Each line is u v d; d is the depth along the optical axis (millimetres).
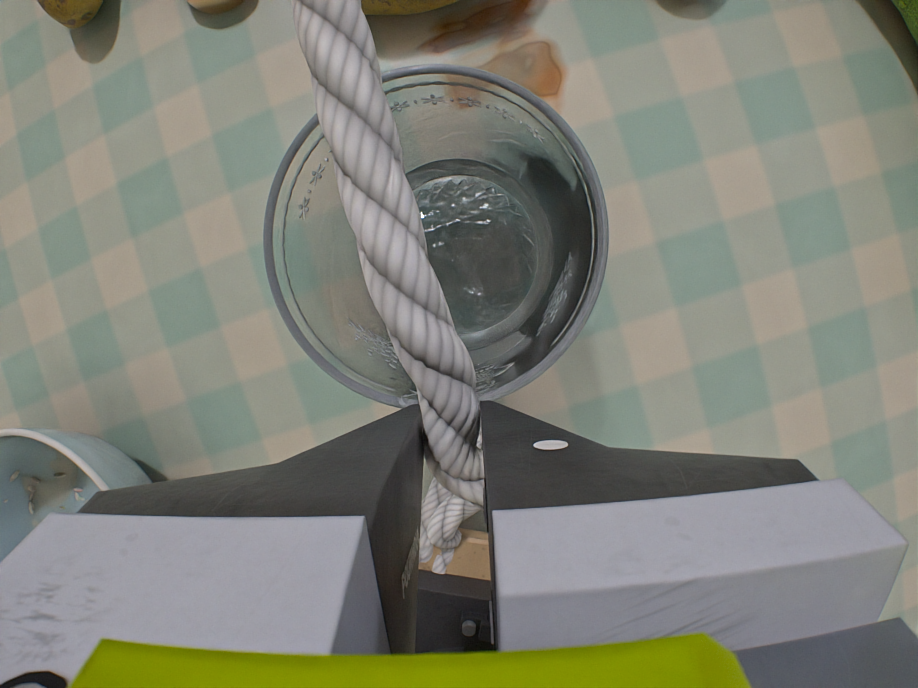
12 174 229
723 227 207
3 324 240
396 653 61
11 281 236
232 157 219
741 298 210
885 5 187
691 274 211
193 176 222
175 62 216
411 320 85
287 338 227
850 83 194
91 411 241
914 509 214
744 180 204
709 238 208
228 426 235
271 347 229
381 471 66
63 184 227
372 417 229
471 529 232
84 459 183
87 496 237
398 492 72
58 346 238
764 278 208
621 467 61
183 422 237
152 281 229
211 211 223
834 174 200
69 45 218
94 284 232
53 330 237
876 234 201
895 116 193
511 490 57
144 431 239
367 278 85
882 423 211
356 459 72
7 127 226
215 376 233
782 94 198
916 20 171
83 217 229
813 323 209
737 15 195
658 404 218
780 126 199
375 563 53
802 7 191
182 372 234
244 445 236
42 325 238
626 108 204
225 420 235
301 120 215
